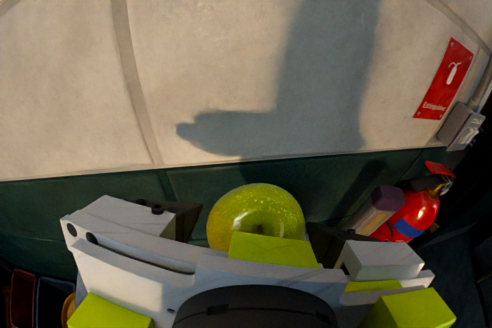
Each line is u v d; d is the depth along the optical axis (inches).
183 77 6.14
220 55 5.85
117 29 4.49
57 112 5.61
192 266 2.43
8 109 4.44
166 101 6.63
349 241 3.60
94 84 5.43
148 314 2.23
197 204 5.81
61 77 4.78
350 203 15.87
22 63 3.66
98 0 3.59
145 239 2.64
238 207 5.41
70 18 3.58
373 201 9.15
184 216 4.23
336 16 5.32
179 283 2.09
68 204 9.58
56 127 6.02
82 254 2.02
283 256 2.33
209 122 7.66
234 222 5.24
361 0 4.89
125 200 3.87
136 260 2.24
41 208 9.35
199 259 2.03
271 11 5.06
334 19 5.39
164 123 7.27
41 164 7.01
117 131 7.03
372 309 2.07
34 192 8.16
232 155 9.20
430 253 48.34
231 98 7.08
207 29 5.17
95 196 9.50
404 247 3.46
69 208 9.88
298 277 2.00
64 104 5.51
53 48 3.97
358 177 12.93
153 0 4.17
